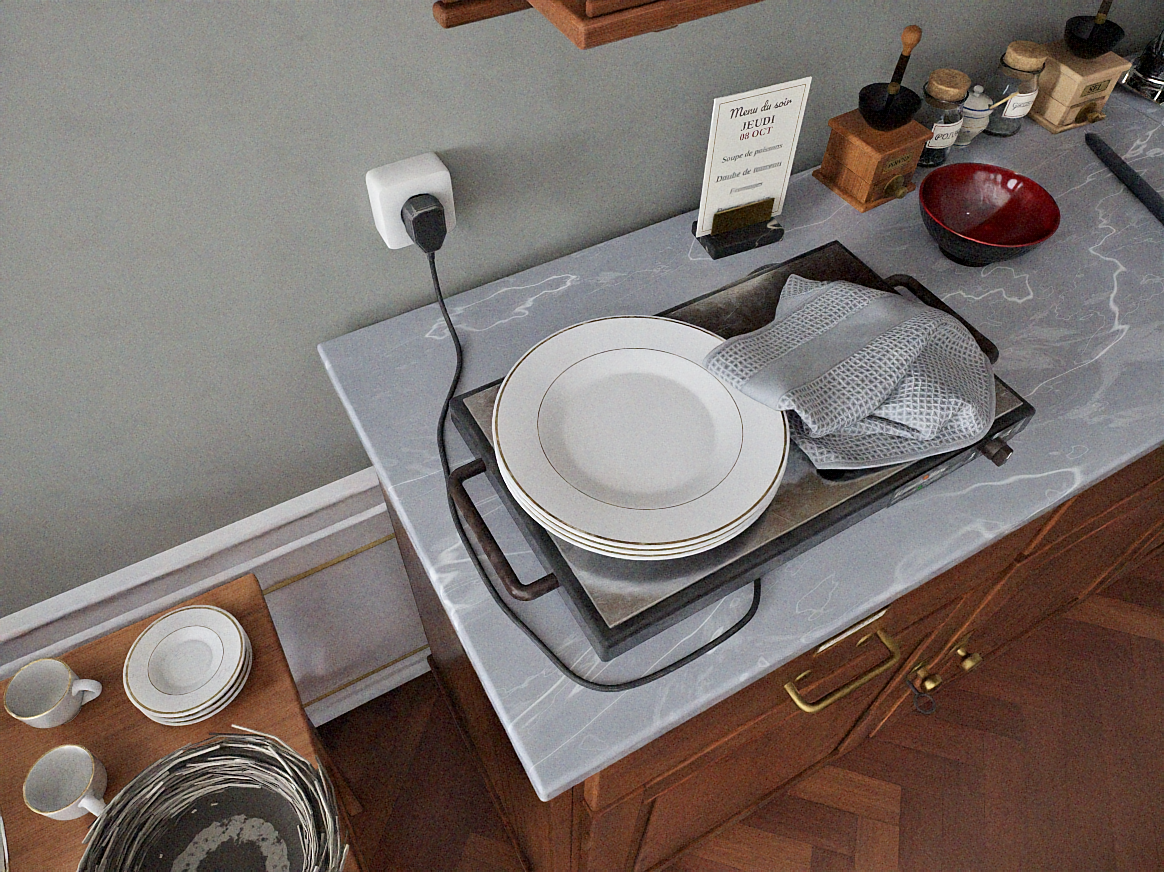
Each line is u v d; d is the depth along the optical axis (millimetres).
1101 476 848
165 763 693
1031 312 980
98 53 661
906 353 797
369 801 1535
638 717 682
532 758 662
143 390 905
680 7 645
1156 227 1079
